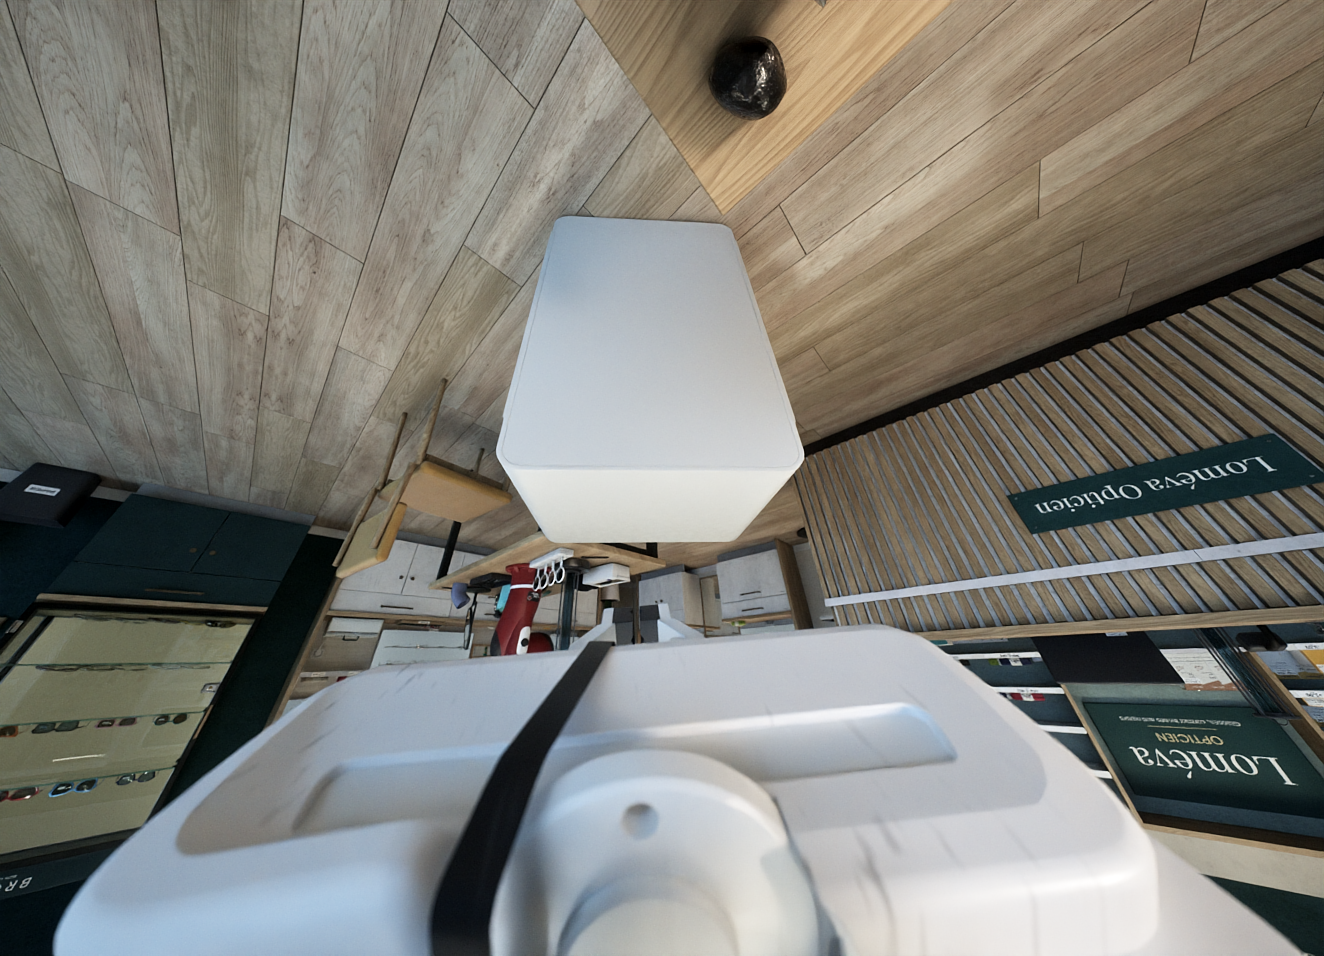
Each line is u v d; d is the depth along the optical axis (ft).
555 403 1.992
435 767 0.261
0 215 3.170
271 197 3.105
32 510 6.440
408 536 10.531
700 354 2.293
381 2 2.218
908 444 5.454
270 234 3.364
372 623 9.086
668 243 3.075
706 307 2.584
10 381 4.906
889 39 0.829
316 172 2.959
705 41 0.824
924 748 0.253
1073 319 4.461
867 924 0.167
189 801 0.217
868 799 0.212
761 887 0.192
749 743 0.266
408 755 0.266
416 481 4.578
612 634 0.488
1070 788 0.212
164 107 2.600
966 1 2.274
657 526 2.499
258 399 5.355
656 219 3.337
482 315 4.190
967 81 2.591
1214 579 3.244
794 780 0.227
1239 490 3.313
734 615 12.123
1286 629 6.130
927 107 2.708
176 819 0.204
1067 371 4.535
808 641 0.376
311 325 4.249
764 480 1.911
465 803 0.232
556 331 2.338
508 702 0.312
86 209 3.147
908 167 3.036
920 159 2.990
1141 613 3.445
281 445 6.436
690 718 0.283
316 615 9.003
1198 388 3.712
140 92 2.530
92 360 4.626
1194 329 3.882
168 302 3.942
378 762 0.265
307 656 7.941
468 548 11.665
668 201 3.210
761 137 0.977
